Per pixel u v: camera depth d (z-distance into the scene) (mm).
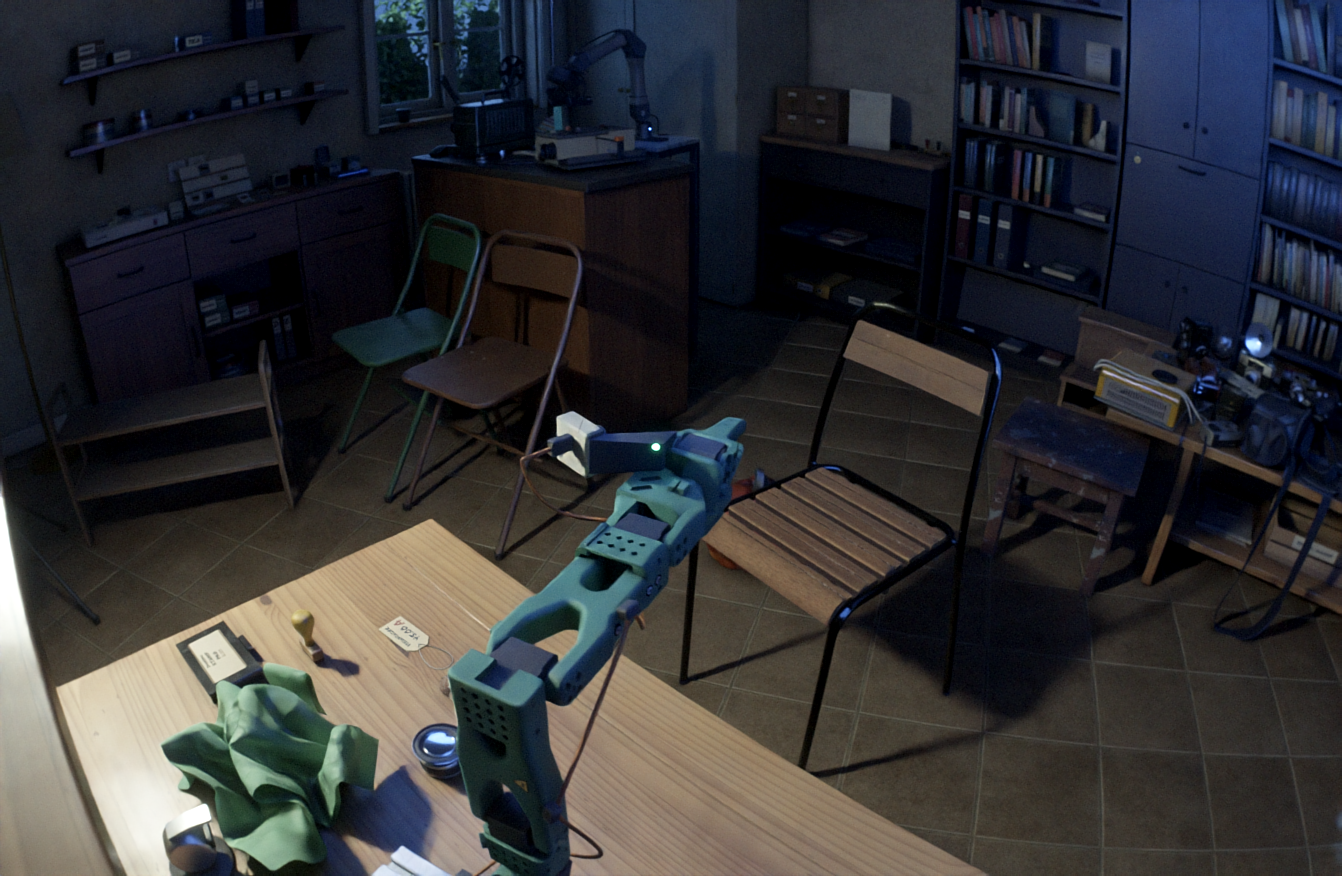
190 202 3021
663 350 2897
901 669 1831
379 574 967
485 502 2564
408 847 613
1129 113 2574
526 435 2958
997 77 3210
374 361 2423
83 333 2609
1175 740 1464
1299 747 1312
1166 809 1295
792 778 679
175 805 622
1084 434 2047
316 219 3205
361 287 3473
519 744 405
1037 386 3242
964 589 2083
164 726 713
